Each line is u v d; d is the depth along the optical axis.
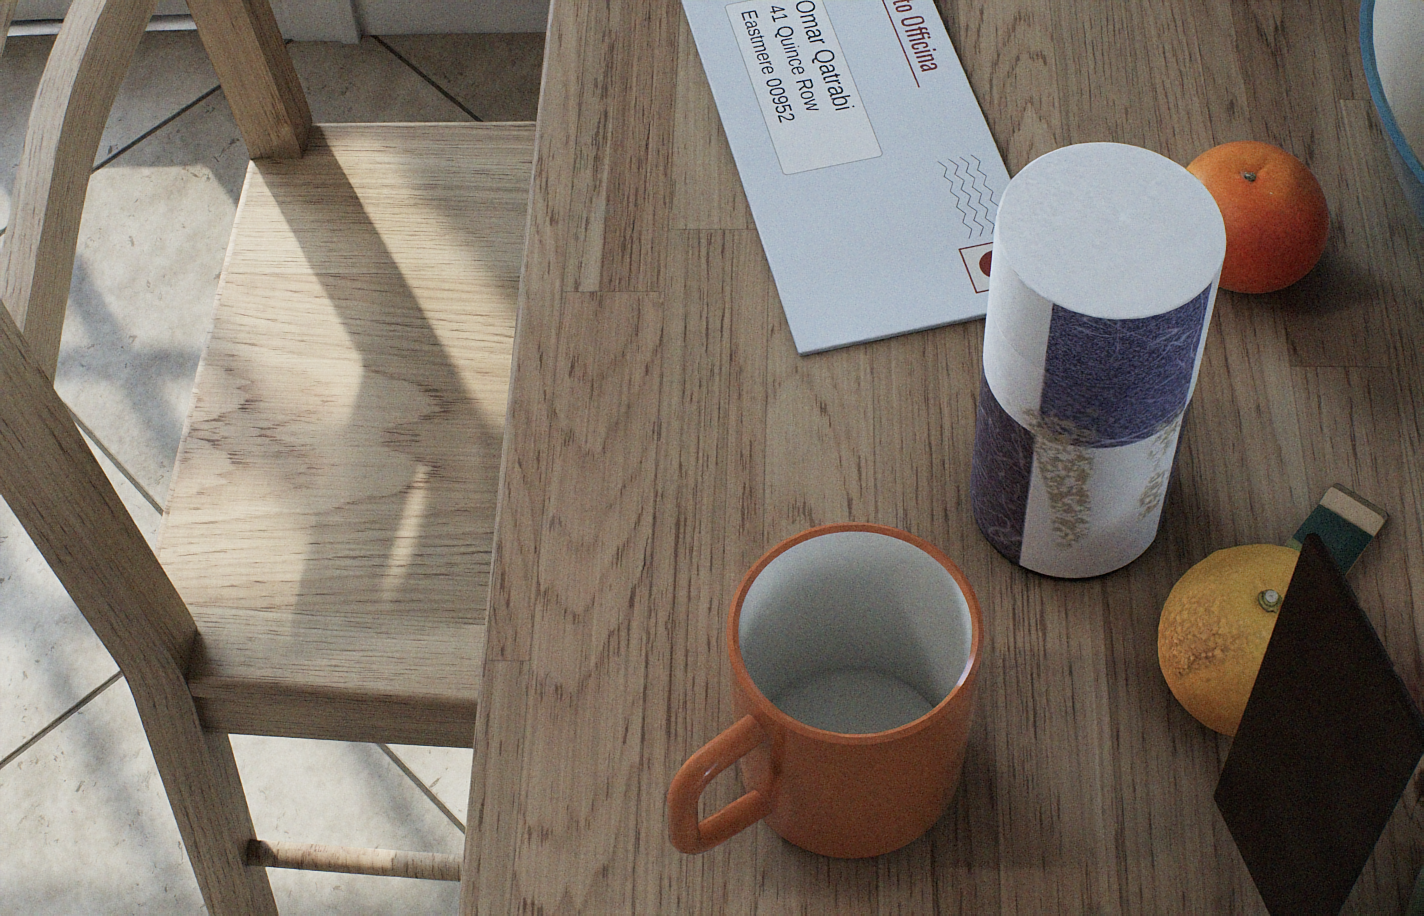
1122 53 0.985
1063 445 0.757
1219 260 0.709
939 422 0.872
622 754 0.795
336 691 1.163
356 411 1.267
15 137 2.043
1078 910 0.751
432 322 1.302
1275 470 0.851
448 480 1.237
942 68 0.979
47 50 2.110
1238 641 0.744
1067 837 0.767
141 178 2.003
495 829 0.780
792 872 0.765
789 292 0.910
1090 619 0.817
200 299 1.915
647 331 0.906
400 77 2.058
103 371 1.875
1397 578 0.820
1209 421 0.866
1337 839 0.667
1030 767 0.784
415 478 1.238
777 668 0.785
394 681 1.164
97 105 1.119
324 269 1.329
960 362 0.889
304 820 1.622
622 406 0.884
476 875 0.770
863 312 0.902
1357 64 0.975
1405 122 0.907
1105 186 0.729
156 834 1.619
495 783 0.791
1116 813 0.771
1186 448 0.859
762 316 0.907
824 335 0.896
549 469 0.869
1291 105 0.962
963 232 0.924
